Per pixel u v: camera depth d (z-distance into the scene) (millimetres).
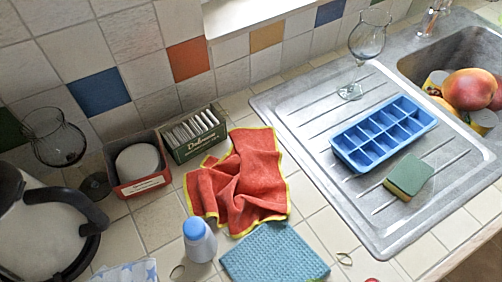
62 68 561
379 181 702
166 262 599
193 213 654
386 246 613
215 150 747
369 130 778
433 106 821
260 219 645
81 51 558
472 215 652
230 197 616
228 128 785
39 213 482
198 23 643
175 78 713
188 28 639
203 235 532
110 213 656
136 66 638
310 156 733
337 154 731
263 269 582
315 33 860
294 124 796
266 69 858
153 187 675
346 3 841
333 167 723
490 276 1446
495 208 660
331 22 864
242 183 655
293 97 849
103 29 551
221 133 736
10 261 480
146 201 672
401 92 858
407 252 609
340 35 926
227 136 770
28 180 478
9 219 438
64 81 580
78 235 568
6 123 578
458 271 1459
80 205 481
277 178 697
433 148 749
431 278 581
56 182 699
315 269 578
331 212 656
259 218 646
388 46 961
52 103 599
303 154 736
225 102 835
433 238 624
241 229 631
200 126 728
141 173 661
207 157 729
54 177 706
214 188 675
